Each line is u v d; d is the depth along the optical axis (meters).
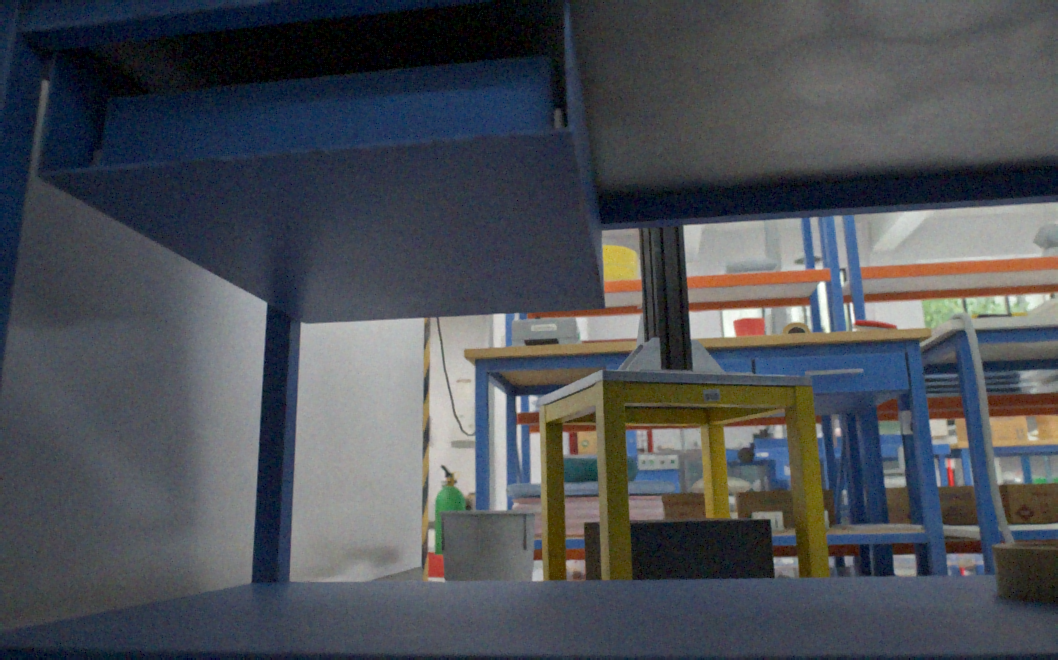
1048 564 0.706
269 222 0.771
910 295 3.509
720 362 2.448
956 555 3.784
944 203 1.075
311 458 1.500
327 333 1.611
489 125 0.661
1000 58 0.793
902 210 1.099
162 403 1.032
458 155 0.633
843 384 2.383
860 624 0.615
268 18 0.644
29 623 0.783
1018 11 0.716
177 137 0.701
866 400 2.557
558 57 0.782
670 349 1.330
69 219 0.873
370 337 1.875
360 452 1.768
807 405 1.251
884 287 3.438
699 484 6.279
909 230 9.966
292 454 1.144
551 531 1.374
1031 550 0.718
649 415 1.479
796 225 11.033
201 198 0.708
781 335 2.421
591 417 1.445
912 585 0.881
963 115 0.912
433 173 0.666
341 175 0.666
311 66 0.788
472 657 0.525
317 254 0.870
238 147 0.690
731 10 0.711
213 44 0.746
